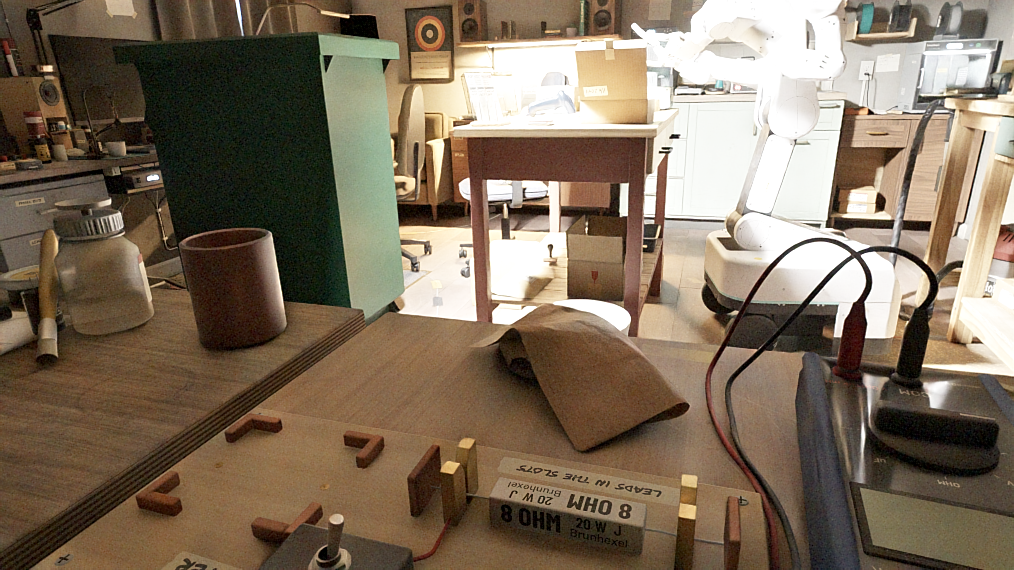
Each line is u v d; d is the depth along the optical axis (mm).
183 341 455
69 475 299
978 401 270
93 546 235
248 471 278
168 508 248
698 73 2254
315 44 1908
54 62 2654
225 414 367
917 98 3479
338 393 371
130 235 3072
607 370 342
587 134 1644
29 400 373
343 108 2126
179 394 376
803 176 3642
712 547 226
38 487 290
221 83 2118
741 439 313
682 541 208
